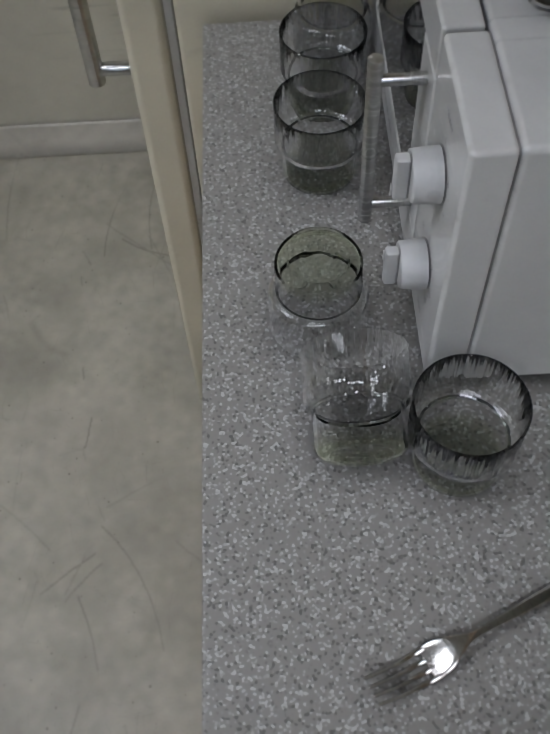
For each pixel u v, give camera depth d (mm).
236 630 654
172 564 1632
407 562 677
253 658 643
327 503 704
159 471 1731
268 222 859
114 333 1905
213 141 918
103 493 1711
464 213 573
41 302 1955
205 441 737
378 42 923
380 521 695
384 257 695
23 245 2042
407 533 689
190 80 1103
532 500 700
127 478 1726
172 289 1962
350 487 711
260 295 813
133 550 1649
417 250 685
